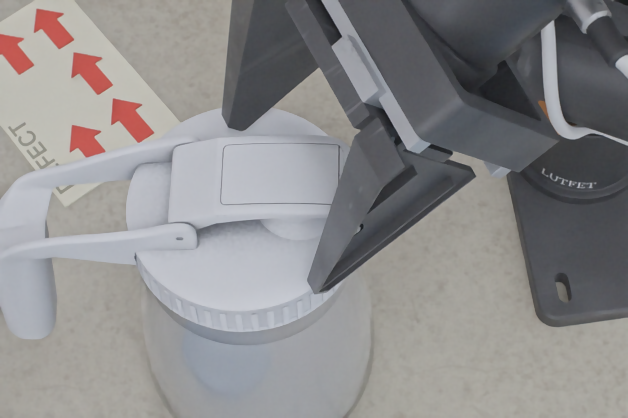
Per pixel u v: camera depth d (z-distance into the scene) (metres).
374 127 0.483
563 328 0.749
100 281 0.765
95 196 0.788
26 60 0.826
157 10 0.844
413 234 0.775
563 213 0.767
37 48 0.831
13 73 0.823
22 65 0.824
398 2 0.484
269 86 0.583
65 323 0.754
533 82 0.671
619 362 0.740
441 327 0.750
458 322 0.752
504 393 0.733
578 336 0.747
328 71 0.489
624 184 0.767
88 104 0.813
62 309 0.758
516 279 0.762
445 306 0.756
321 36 0.492
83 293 0.762
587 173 0.751
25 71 0.824
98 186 0.791
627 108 0.660
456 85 0.473
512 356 0.743
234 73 0.570
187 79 0.821
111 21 0.841
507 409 0.729
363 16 0.490
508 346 0.745
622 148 0.737
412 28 0.480
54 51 0.829
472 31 0.488
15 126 0.807
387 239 0.560
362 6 0.491
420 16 0.488
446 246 0.772
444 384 0.736
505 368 0.740
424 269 0.766
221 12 0.842
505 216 0.779
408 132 0.477
